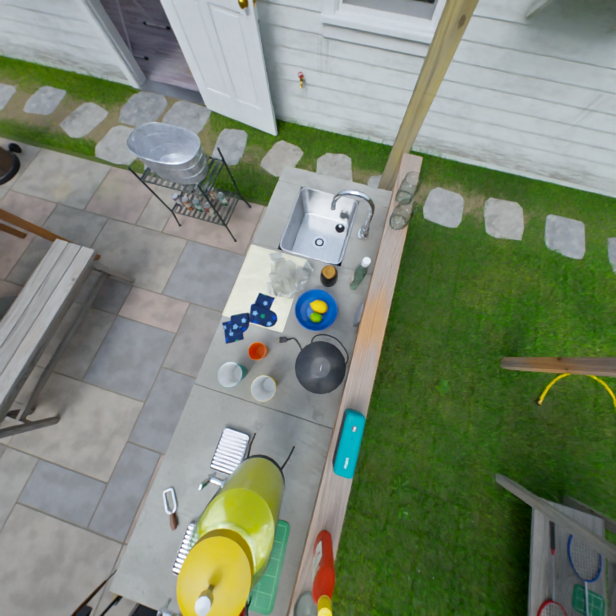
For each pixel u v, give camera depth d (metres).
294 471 0.831
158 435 1.677
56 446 1.655
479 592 1.438
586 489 1.586
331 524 0.604
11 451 1.646
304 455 0.844
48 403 1.731
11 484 1.593
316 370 0.660
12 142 2.389
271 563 0.759
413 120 0.995
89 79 2.574
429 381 1.779
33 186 2.245
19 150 2.335
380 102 2.048
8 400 1.380
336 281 1.025
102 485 1.593
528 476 1.596
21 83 2.589
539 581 1.281
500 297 1.954
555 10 1.337
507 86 1.704
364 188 1.157
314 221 1.316
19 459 1.633
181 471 0.829
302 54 1.882
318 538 0.581
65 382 1.770
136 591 0.741
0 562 1.479
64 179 2.269
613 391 1.768
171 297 1.956
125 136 2.417
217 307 1.933
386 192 1.151
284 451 0.848
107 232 2.116
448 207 2.203
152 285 1.982
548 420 1.700
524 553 1.489
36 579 1.458
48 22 2.217
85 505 1.562
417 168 0.910
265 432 0.864
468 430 1.695
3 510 1.553
